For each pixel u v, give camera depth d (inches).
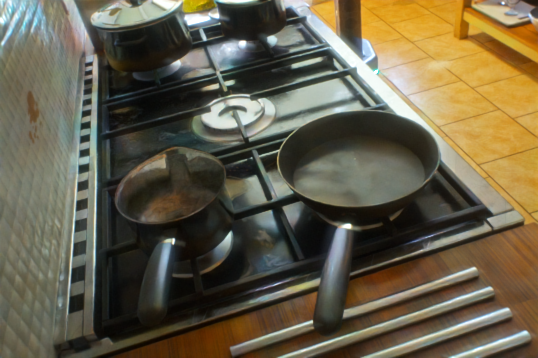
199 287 23.13
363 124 29.99
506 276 22.78
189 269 25.97
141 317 17.60
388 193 25.91
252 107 37.32
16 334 19.45
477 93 99.70
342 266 19.80
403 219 26.76
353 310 22.09
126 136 37.57
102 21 40.99
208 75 41.33
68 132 36.13
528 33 99.70
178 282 25.58
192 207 27.29
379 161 28.07
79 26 53.62
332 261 20.11
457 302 21.66
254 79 41.76
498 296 22.03
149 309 17.69
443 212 26.74
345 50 42.66
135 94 40.60
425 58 114.22
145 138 36.95
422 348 20.46
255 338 22.14
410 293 22.40
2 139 23.69
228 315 23.25
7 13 30.09
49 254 25.38
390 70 112.08
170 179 27.68
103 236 27.51
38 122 29.89
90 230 28.24
